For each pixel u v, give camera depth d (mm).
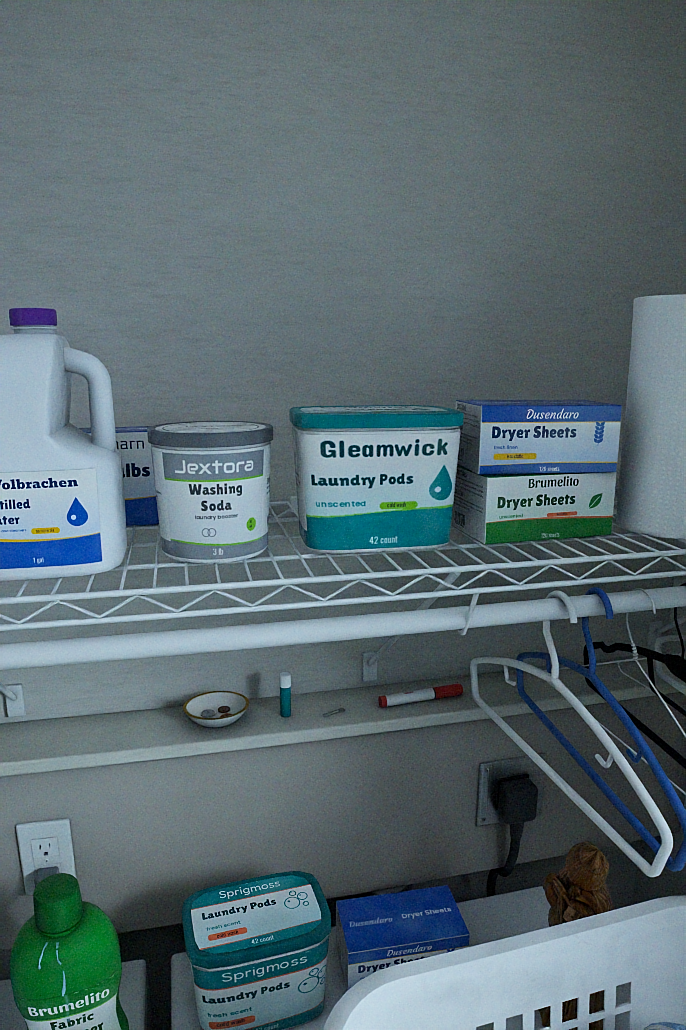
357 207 960
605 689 802
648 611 1223
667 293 1100
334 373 1002
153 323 930
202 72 878
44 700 1003
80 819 948
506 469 787
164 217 905
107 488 672
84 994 752
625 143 1031
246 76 891
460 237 1003
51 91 842
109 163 875
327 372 999
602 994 857
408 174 967
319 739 993
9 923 956
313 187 941
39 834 932
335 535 745
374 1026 658
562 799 1140
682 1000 760
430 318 1018
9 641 973
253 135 909
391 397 1029
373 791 1049
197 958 812
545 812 1137
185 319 938
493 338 1047
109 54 848
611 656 1225
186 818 985
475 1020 698
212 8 864
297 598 1062
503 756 1092
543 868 1294
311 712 1034
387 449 730
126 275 909
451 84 954
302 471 742
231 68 885
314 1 890
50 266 885
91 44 841
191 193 906
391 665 1124
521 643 1174
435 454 742
